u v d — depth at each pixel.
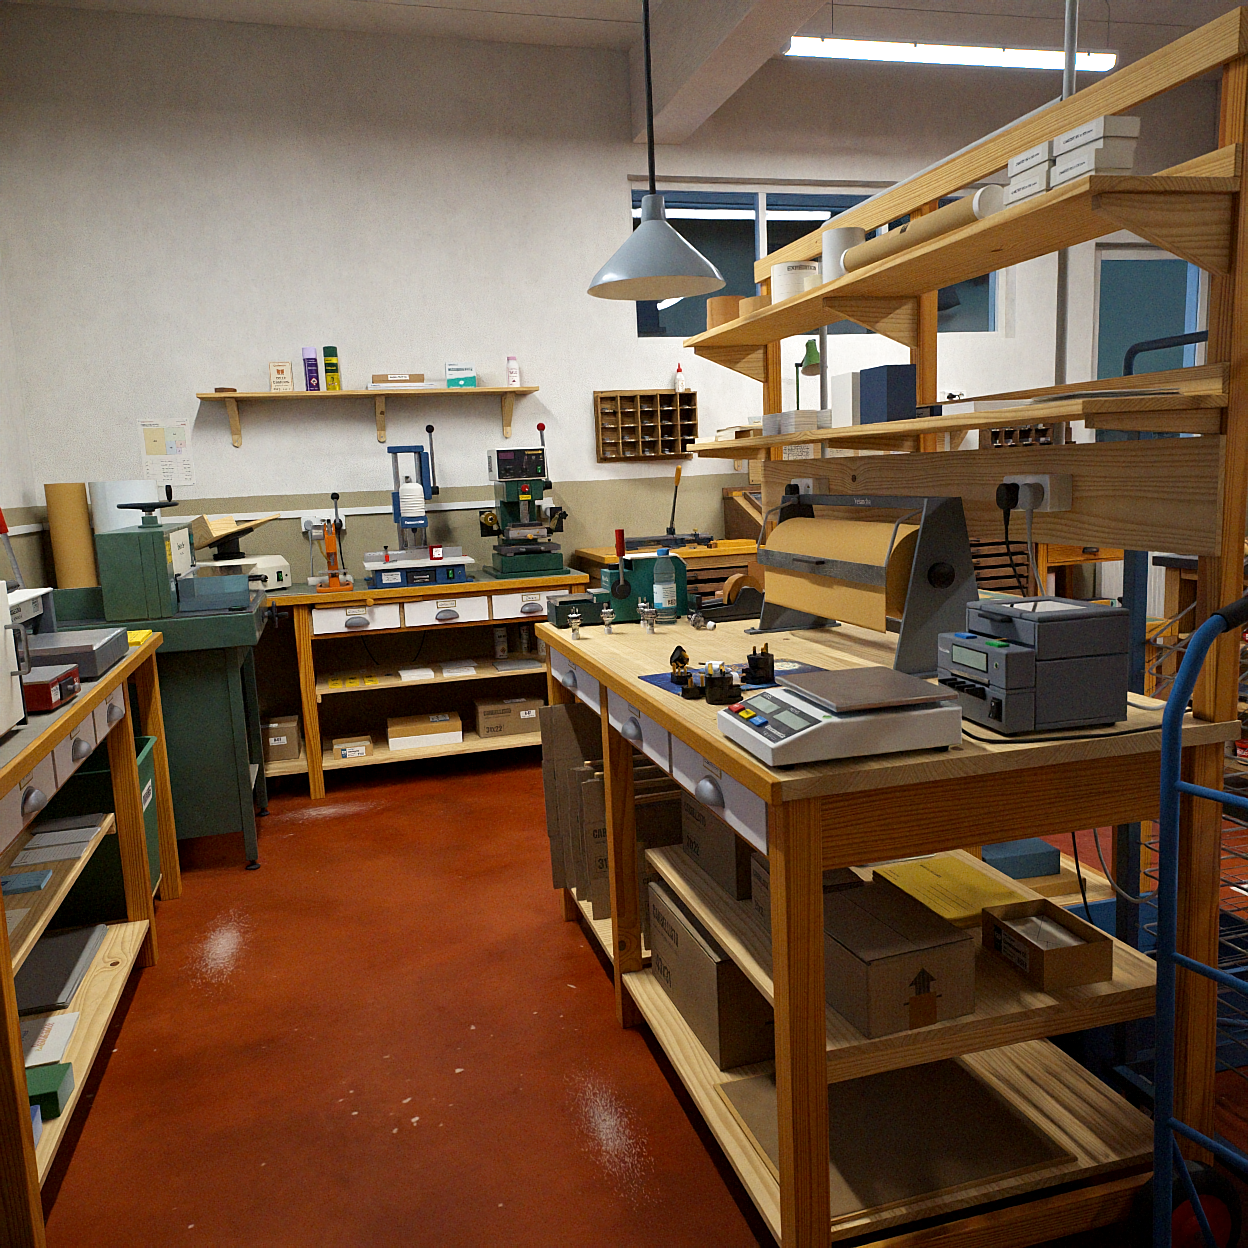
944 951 1.646
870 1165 1.773
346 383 4.848
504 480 4.643
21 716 2.038
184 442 4.691
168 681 3.522
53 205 4.440
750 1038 2.083
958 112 5.507
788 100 5.248
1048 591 5.503
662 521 5.359
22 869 2.487
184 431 4.685
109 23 4.412
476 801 4.307
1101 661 1.602
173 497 4.711
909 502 2.156
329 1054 2.465
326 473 4.876
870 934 1.687
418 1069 2.383
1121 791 1.631
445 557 4.678
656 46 4.613
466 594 4.506
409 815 4.170
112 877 3.005
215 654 3.551
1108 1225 1.826
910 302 2.300
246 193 4.631
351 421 4.876
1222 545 1.582
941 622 2.055
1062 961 1.741
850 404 2.168
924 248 1.825
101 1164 2.118
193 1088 2.360
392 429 4.931
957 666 1.702
